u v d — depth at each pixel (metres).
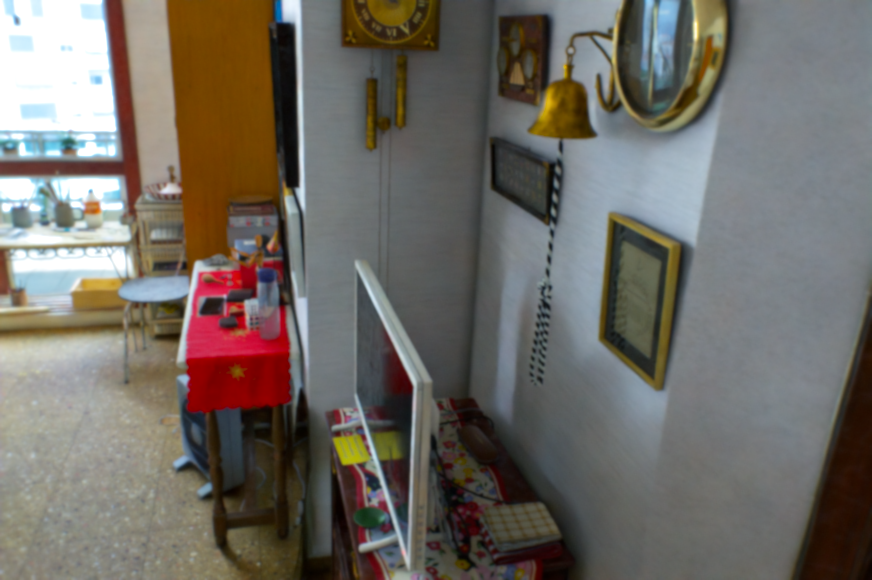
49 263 5.450
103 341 4.171
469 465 1.810
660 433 1.254
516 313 1.912
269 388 2.313
